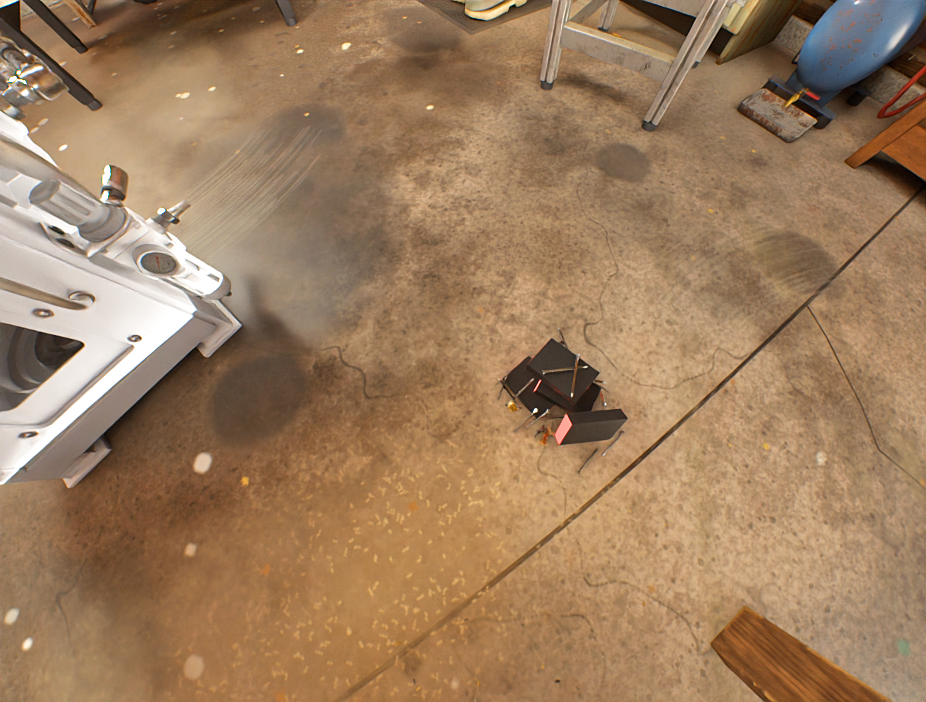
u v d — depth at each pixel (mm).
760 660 294
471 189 601
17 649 340
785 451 422
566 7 555
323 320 503
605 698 329
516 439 435
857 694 224
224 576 375
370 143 656
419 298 515
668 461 421
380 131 670
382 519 400
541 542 394
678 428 437
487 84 729
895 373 460
